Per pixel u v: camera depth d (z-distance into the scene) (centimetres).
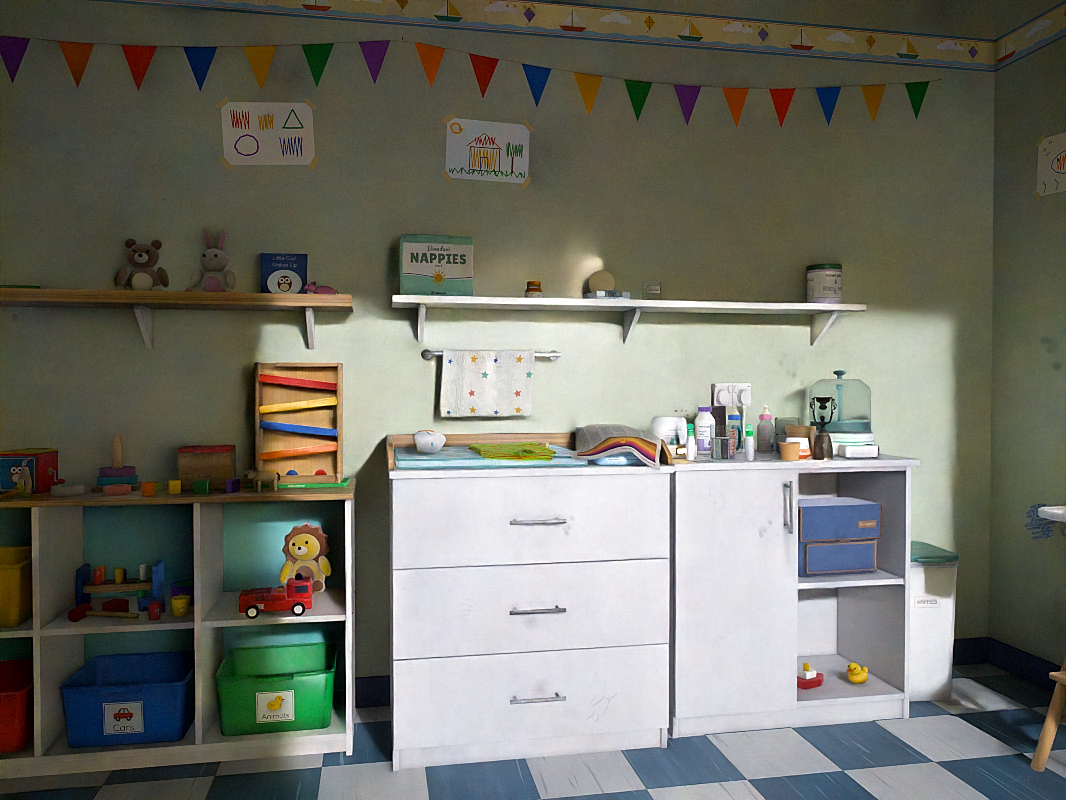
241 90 272.6
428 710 235.4
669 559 259.7
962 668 321.5
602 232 296.3
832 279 295.7
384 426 283.3
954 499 324.7
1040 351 302.6
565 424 295.1
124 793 223.2
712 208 303.8
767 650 260.9
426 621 234.8
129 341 267.7
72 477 265.3
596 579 243.9
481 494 237.1
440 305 275.6
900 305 318.8
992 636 326.8
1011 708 281.7
